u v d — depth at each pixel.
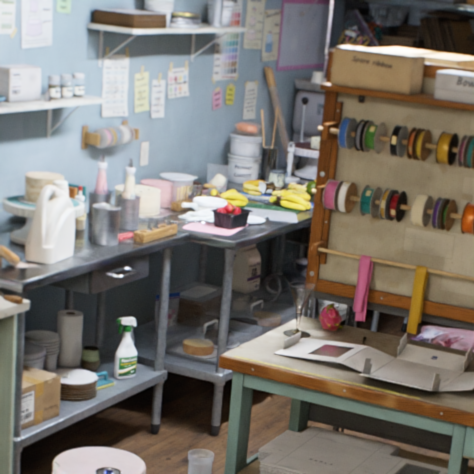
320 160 4.517
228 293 5.816
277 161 7.231
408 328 4.456
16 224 5.567
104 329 6.501
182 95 6.682
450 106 4.120
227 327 5.874
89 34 5.827
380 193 4.407
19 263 4.926
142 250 5.399
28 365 5.366
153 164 6.584
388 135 4.407
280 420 6.325
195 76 6.776
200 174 7.059
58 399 5.189
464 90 4.104
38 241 4.930
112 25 5.764
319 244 4.527
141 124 6.395
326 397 4.082
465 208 4.235
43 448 5.688
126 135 6.098
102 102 5.664
